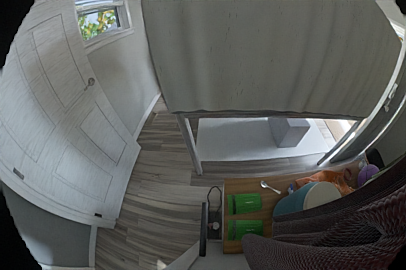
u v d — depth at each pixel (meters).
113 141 0.896
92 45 0.558
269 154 1.001
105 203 0.688
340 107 0.455
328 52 0.276
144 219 0.837
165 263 0.585
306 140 1.069
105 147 0.795
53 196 0.240
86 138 0.599
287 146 1.017
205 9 0.231
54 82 0.273
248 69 0.374
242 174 1.134
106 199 0.712
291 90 0.419
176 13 0.236
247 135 1.143
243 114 0.564
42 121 0.224
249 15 0.241
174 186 1.068
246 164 1.200
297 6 0.189
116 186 0.873
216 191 1.038
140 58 1.363
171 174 1.148
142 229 0.771
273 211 0.514
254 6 0.218
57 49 0.211
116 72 0.980
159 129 1.541
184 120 0.586
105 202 0.691
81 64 0.453
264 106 0.499
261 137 1.121
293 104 0.478
